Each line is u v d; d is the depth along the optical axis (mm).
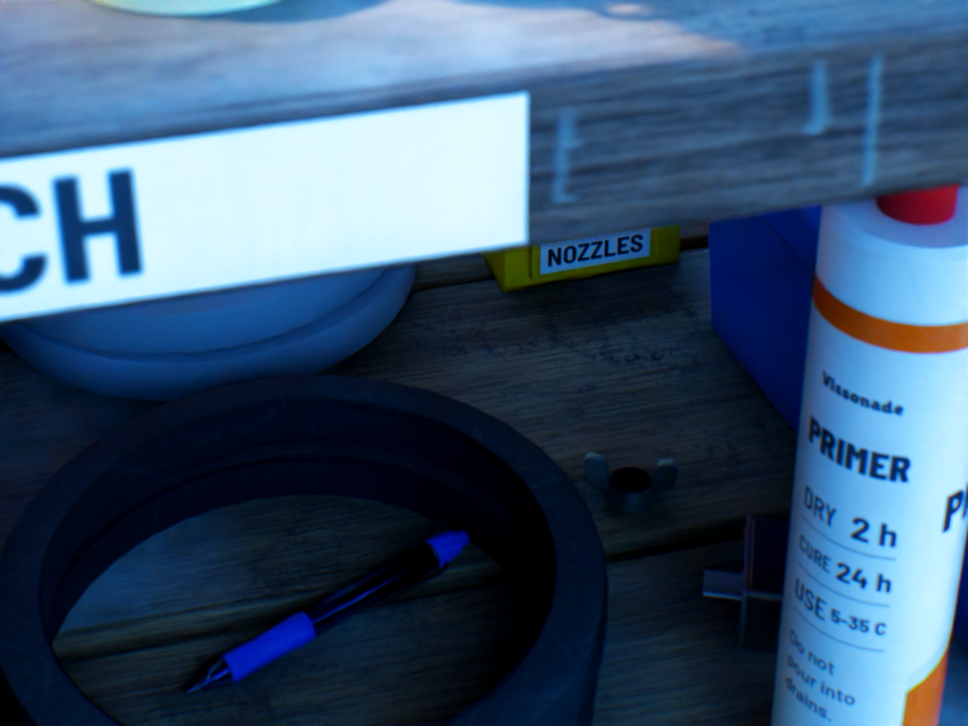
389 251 287
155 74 285
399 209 284
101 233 274
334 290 800
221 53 292
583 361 804
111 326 773
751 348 773
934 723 538
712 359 801
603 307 846
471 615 652
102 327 775
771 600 616
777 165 297
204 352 780
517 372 798
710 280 809
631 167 291
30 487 733
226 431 703
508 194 287
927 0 302
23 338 809
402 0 311
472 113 279
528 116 282
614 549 689
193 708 614
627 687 615
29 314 277
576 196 291
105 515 671
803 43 289
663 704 607
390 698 615
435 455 694
